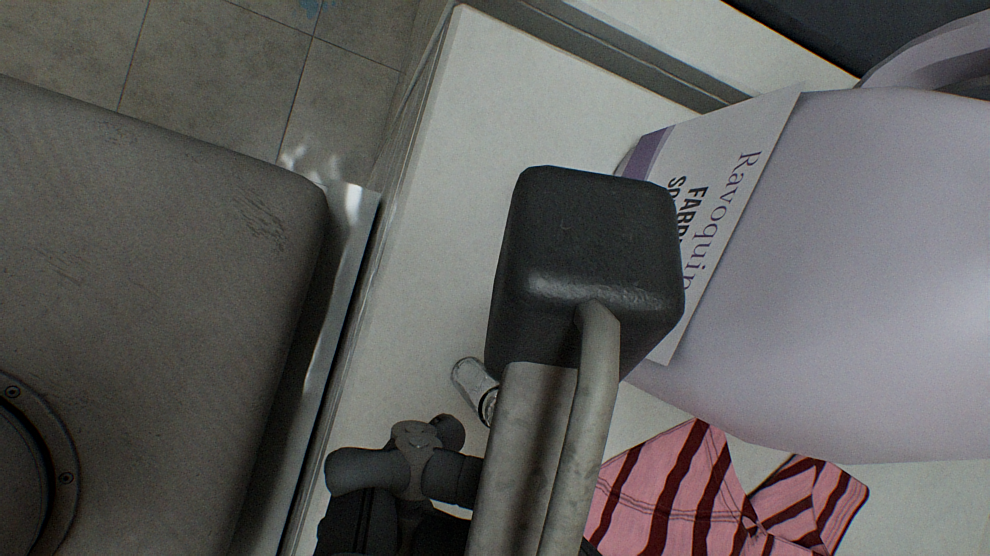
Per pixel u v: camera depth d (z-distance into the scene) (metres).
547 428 0.057
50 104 0.214
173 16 0.996
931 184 0.118
